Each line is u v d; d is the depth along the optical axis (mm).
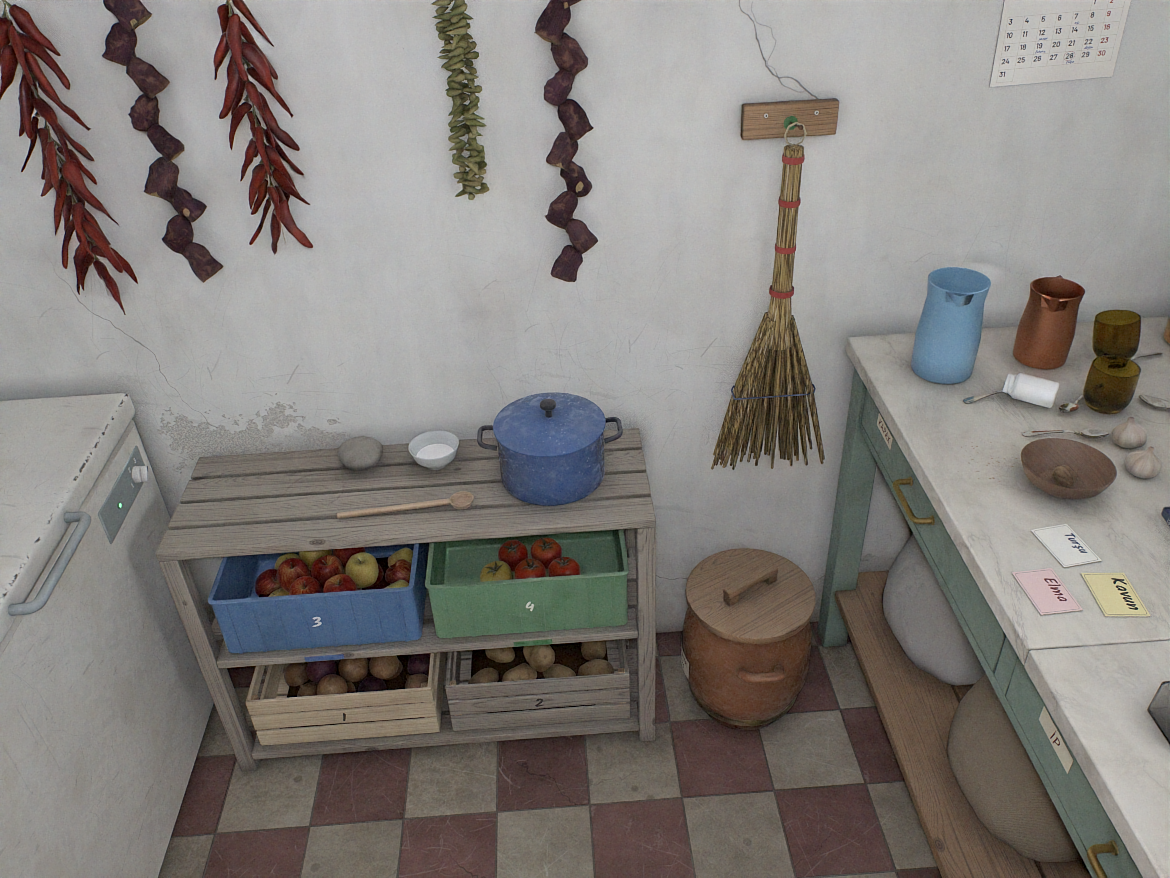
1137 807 1083
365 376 1982
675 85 1683
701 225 1835
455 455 1967
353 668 2193
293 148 1644
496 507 1880
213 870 1982
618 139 1731
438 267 1853
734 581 2119
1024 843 1685
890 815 2021
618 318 1940
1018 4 1637
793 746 2170
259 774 2167
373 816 2069
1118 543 1436
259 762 2193
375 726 2138
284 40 1603
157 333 1898
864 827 2001
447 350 1959
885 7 1629
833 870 1927
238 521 1864
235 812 2090
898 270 1915
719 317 1952
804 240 1866
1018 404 1746
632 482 1912
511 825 2038
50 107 1579
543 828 2029
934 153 1781
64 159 1694
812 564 2362
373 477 1961
